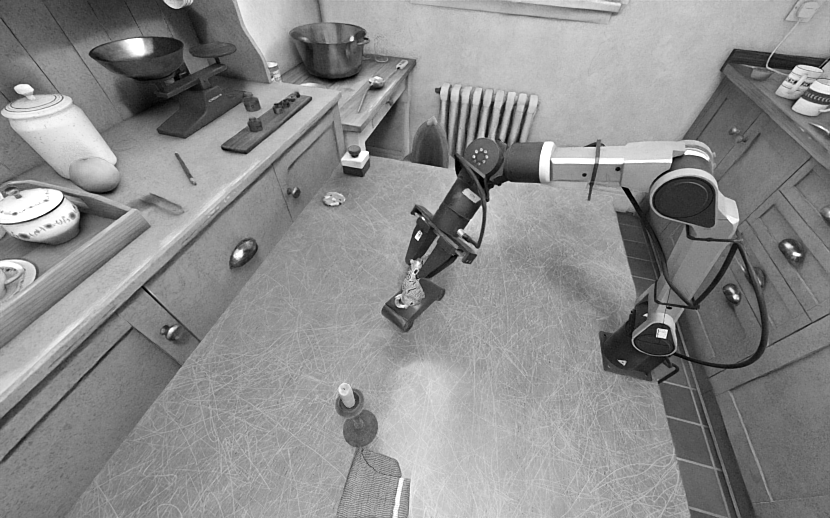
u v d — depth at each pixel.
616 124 1.798
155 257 0.584
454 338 0.664
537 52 1.645
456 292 0.742
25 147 0.728
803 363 0.937
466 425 0.555
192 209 0.674
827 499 0.809
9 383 0.429
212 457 0.509
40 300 0.491
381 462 0.505
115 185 0.693
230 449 0.517
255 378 0.594
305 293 0.724
